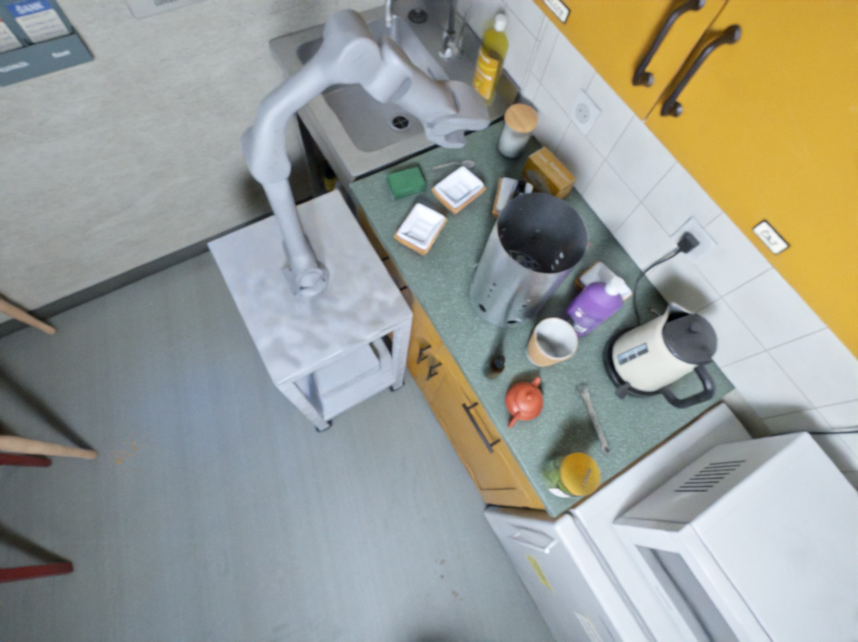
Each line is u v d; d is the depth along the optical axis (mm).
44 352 1897
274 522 1739
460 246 1210
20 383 1845
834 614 756
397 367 1571
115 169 1532
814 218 538
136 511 1713
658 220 1102
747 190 592
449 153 1320
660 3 582
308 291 1130
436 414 1790
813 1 450
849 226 510
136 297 2018
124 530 1687
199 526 1713
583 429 1058
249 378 1930
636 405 1090
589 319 1034
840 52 450
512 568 1751
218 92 1493
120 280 1984
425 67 1520
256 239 1189
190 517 1721
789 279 597
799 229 558
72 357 1899
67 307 1953
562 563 1105
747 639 746
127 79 1312
